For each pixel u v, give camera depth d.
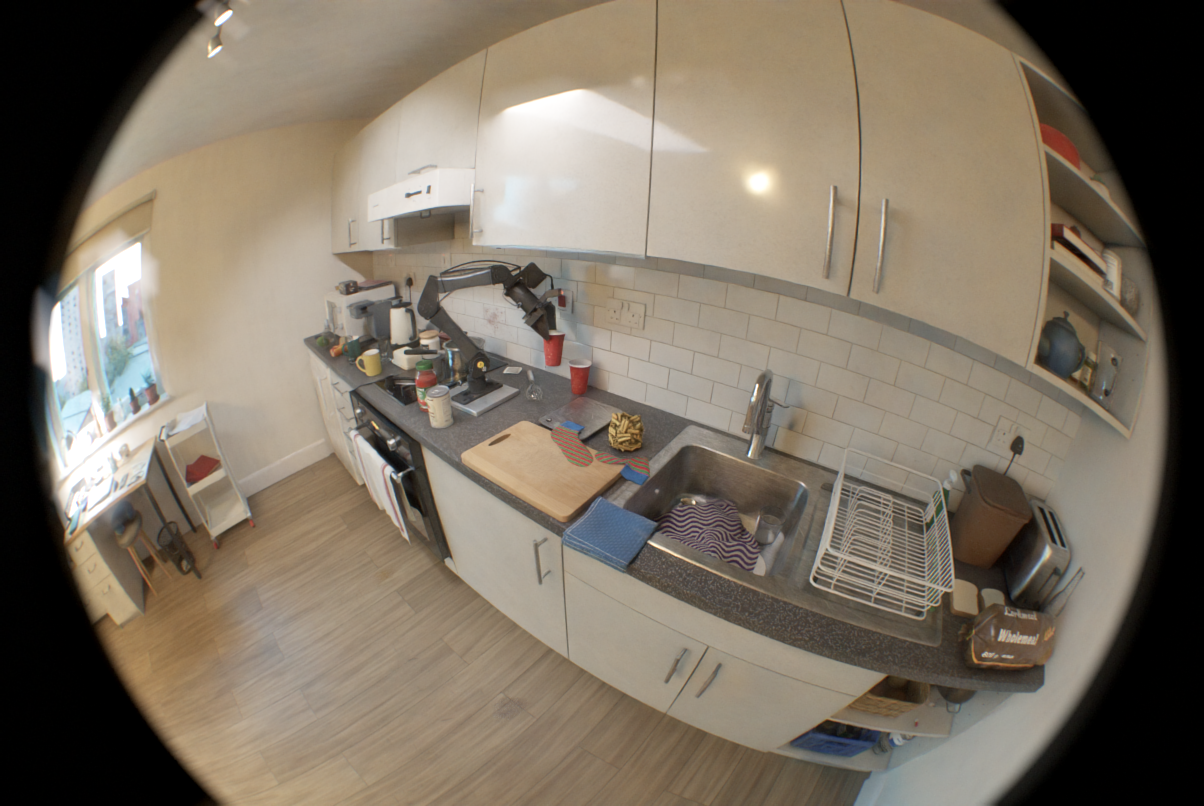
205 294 1.198
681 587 0.652
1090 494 0.264
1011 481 0.557
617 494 0.889
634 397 1.340
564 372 1.492
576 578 0.877
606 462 0.972
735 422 1.148
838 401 0.932
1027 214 0.259
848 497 0.842
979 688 0.276
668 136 0.640
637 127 0.666
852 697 0.508
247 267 1.422
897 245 0.478
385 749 0.732
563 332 1.269
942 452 0.763
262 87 0.611
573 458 0.980
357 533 1.729
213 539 1.224
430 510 1.261
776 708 0.651
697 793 0.718
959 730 0.324
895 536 0.728
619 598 0.807
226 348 1.444
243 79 0.442
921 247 0.449
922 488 0.826
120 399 0.682
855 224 0.512
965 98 0.237
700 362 1.150
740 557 0.867
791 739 0.691
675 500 1.136
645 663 0.869
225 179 1.009
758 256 0.645
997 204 0.304
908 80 0.304
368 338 1.773
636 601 0.775
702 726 0.867
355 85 1.089
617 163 0.728
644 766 0.846
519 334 1.567
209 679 0.521
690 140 0.620
